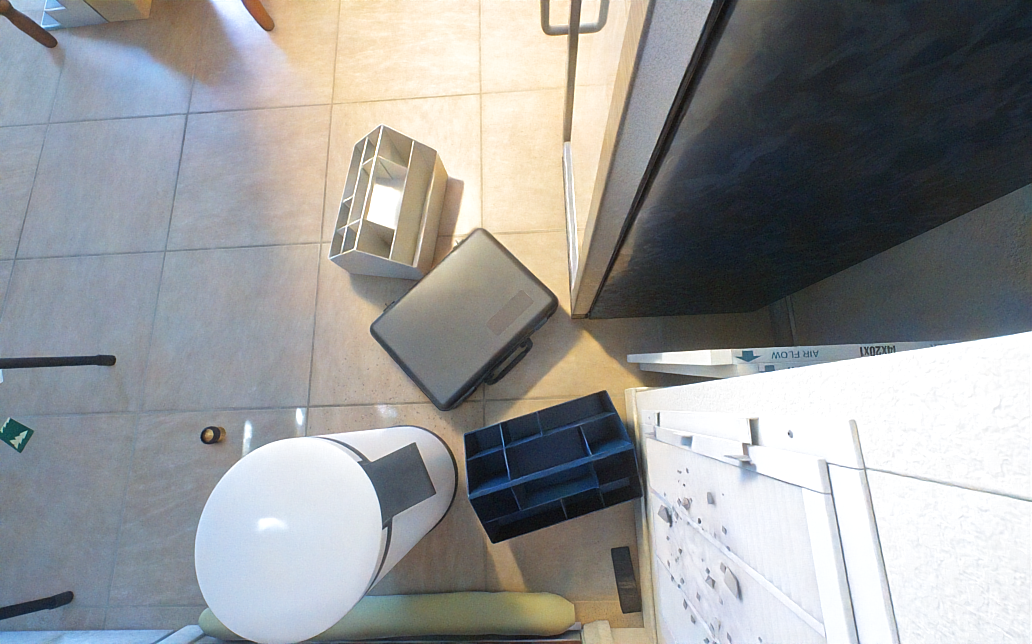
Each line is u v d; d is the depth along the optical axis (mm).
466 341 889
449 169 1093
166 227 1100
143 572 918
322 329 1017
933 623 202
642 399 810
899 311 620
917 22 221
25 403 1017
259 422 976
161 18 1254
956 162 357
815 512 270
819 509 266
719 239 510
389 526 534
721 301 832
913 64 249
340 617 489
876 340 666
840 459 255
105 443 985
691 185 380
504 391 961
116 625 898
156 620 896
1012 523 165
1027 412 158
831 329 770
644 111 281
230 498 519
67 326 1054
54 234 1114
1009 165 365
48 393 1019
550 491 846
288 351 1009
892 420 220
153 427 987
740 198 408
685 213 436
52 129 1188
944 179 385
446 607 820
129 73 1216
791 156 340
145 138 1164
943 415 192
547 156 1086
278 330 1022
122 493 958
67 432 995
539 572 877
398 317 908
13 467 984
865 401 239
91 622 902
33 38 1215
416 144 974
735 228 479
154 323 1044
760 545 353
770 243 529
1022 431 160
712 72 250
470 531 901
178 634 854
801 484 284
